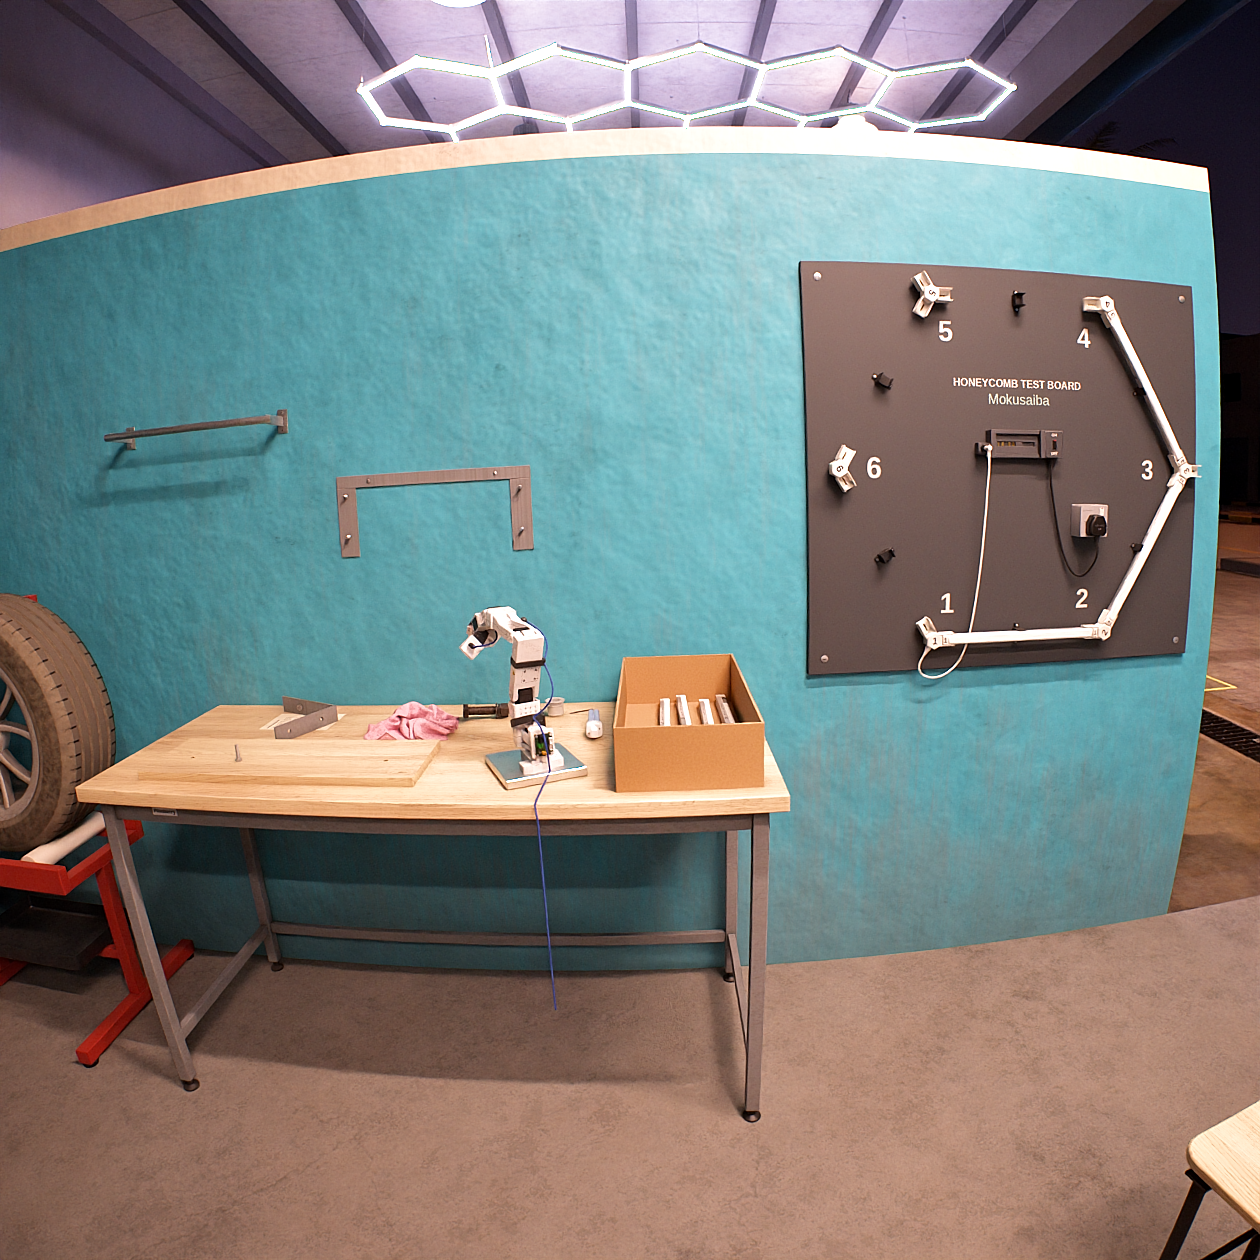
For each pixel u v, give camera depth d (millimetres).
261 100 5395
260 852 1966
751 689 1875
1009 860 1949
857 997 1821
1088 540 1790
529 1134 1408
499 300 1735
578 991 1913
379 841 1953
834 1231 1131
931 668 1845
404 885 1973
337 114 5871
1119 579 1805
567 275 1724
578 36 5005
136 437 1696
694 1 4575
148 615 1863
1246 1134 756
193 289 1727
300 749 1500
